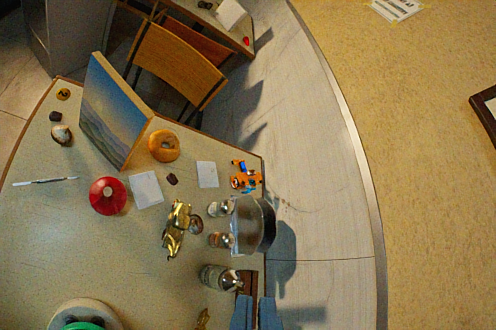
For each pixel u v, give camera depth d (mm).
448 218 211
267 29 1024
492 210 139
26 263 148
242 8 773
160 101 1296
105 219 289
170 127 465
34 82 622
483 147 172
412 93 322
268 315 83
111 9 693
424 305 185
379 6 412
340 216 412
